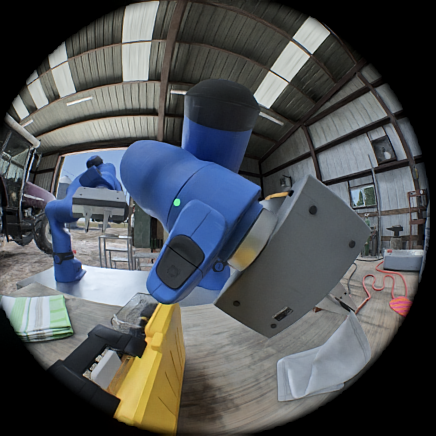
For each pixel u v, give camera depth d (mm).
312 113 3225
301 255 76
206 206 85
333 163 3069
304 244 74
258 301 90
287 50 1317
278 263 83
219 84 94
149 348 53
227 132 128
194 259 73
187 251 76
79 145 4389
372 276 184
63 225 397
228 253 97
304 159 4376
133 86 2707
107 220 222
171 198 97
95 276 483
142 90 2982
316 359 61
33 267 861
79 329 108
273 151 6070
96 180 286
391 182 1012
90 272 509
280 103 3588
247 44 1503
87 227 177
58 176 4098
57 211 335
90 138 4341
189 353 137
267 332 86
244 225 91
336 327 109
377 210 1565
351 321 52
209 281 537
